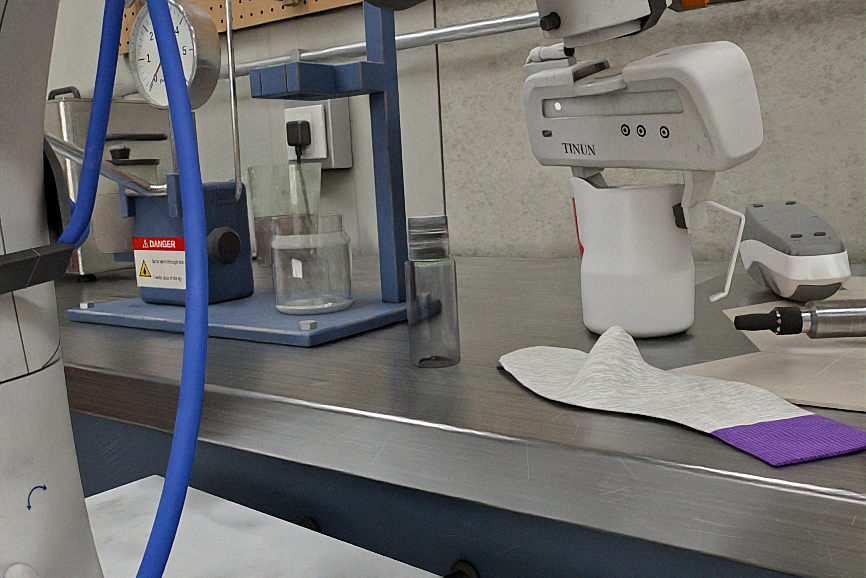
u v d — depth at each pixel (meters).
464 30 1.161
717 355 0.535
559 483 0.394
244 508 0.526
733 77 0.514
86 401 0.633
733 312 0.677
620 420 0.423
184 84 0.225
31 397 0.292
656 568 0.420
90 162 0.278
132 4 1.612
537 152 0.676
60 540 0.296
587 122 0.611
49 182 0.327
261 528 0.495
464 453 0.425
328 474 0.552
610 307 0.597
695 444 0.381
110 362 0.631
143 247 0.833
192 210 0.212
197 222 0.211
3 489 0.280
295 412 0.496
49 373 0.304
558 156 0.655
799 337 0.574
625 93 0.570
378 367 0.567
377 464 0.462
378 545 0.534
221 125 1.545
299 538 0.478
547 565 0.459
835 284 0.660
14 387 0.285
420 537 0.512
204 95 0.814
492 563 0.482
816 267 0.659
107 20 0.263
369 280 1.035
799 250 0.668
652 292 0.585
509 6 1.160
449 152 1.254
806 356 0.520
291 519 0.580
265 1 1.401
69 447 0.317
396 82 0.746
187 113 0.221
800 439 0.372
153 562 0.189
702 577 0.406
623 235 0.587
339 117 1.339
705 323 0.639
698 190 0.565
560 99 0.630
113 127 1.194
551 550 0.456
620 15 0.536
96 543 0.486
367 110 1.335
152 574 0.188
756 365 0.504
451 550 0.498
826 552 0.326
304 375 0.556
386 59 0.734
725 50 0.520
